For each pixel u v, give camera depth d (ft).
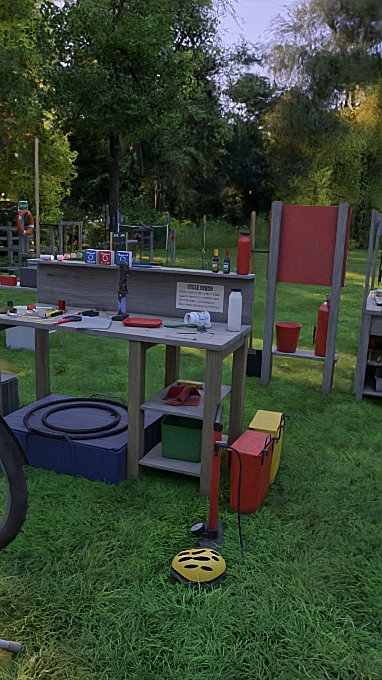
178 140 92.883
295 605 6.633
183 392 9.643
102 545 7.803
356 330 24.112
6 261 52.788
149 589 6.829
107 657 5.665
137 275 11.041
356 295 36.312
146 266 10.616
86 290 11.532
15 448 4.874
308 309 29.896
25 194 65.328
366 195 114.049
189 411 9.293
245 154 108.413
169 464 9.612
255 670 5.639
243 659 5.865
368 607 6.743
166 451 9.848
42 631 6.158
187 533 8.286
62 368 16.538
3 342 19.916
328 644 5.982
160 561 7.451
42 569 7.228
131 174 85.130
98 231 90.543
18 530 5.036
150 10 49.510
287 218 14.815
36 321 9.923
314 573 7.333
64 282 11.689
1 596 6.626
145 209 84.462
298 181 104.333
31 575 7.066
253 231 15.066
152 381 15.988
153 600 6.711
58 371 16.375
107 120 48.908
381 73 107.086
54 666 5.638
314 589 6.953
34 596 6.708
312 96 104.400
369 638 6.150
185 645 5.981
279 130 103.969
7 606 6.515
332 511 8.857
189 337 9.120
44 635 6.045
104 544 7.862
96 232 89.395
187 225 100.480
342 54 103.185
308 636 6.141
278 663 5.757
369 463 10.786
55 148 70.893
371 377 15.933
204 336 9.250
